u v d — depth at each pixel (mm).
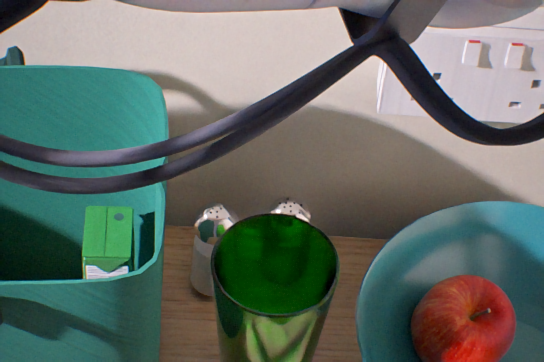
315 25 1108
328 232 1291
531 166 1218
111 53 1137
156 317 992
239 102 1173
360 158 1218
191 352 1184
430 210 1264
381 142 1202
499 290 1148
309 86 565
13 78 1042
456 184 1238
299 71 1145
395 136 1196
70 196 1135
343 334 1204
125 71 1039
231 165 1229
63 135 1086
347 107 1173
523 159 1212
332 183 1242
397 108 1122
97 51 1136
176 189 1254
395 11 550
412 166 1223
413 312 1167
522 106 1116
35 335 972
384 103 1119
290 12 1100
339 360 1188
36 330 968
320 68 568
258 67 1143
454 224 1200
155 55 1137
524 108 1118
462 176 1230
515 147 1202
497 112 1122
